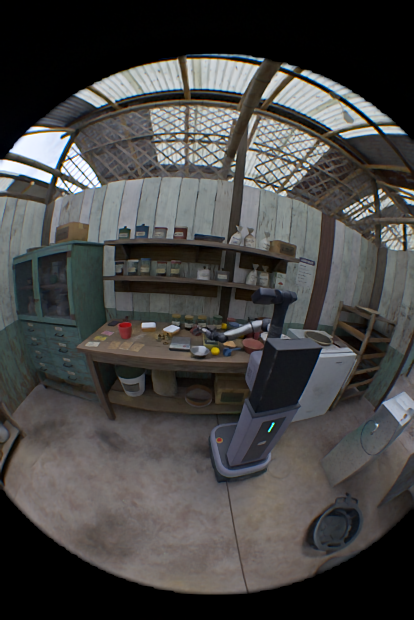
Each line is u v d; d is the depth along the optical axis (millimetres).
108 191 1002
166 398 1382
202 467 957
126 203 1090
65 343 1004
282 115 738
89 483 546
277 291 646
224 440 1005
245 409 678
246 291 1476
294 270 1475
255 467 797
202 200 1173
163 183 1067
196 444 1161
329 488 643
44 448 570
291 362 542
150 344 1078
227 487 805
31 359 1013
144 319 1507
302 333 1539
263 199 1202
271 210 1246
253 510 607
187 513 571
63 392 1255
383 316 1465
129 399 1271
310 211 1254
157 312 1497
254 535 400
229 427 1123
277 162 1761
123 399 1251
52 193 829
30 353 984
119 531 281
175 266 1367
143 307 1465
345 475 595
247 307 1568
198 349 1064
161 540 319
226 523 513
